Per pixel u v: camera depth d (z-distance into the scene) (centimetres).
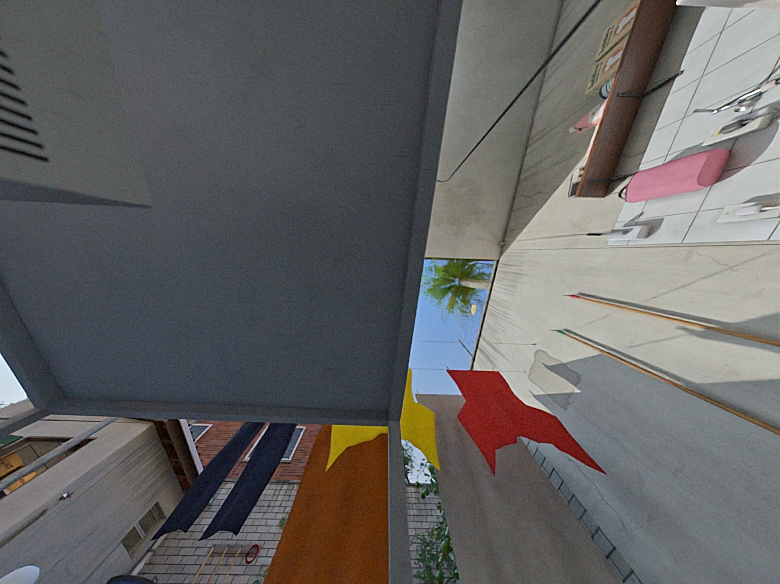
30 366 60.1
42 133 12.2
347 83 40.8
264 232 50.3
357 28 38.2
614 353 108.9
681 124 88.4
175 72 40.2
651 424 92.6
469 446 134.7
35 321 58.2
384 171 46.0
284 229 50.1
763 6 42.7
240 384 65.9
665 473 87.2
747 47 72.8
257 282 54.5
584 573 82.8
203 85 40.9
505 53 169.3
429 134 40.3
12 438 232.8
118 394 67.2
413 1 37.0
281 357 62.5
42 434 242.2
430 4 37.1
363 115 42.6
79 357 62.3
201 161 45.2
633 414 99.3
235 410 66.6
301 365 63.5
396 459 53.5
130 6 37.1
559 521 98.4
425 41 38.8
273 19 37.7
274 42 38.8
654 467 90.7
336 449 99.5
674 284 88.0
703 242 80.6
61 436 240.7
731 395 72.1
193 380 65.3
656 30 94.3
